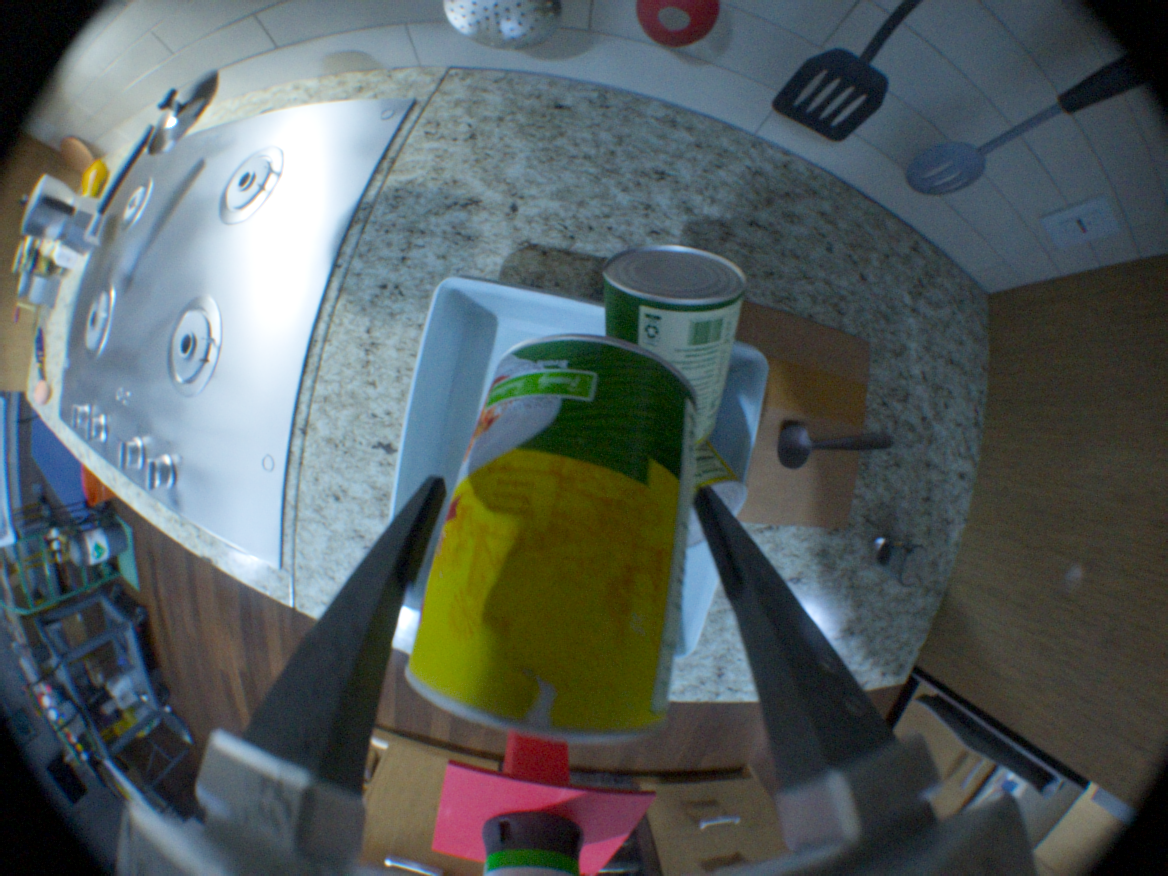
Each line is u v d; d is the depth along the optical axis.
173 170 0.242
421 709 1.236
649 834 0.954
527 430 0.096
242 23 0.121
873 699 1.480
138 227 0.240
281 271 0.288
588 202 0.322
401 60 0.273
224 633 1.120
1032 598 0.246
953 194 0.264
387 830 0.701
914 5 0.074
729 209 0.336
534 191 0.316
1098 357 0.187
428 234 0.308
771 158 0.338
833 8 0.133
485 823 0.362
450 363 0.292
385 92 0.289
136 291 0.252
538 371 0.106
